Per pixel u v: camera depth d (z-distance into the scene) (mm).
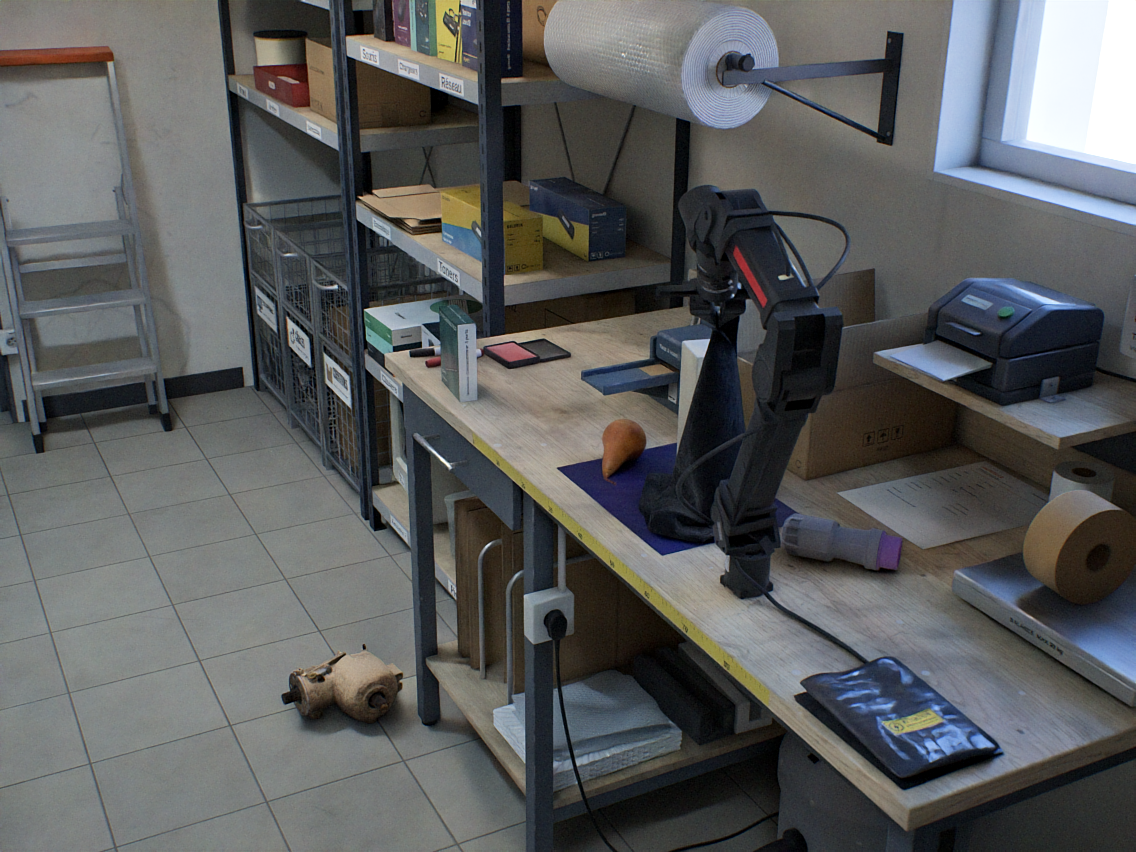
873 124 2411
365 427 3827
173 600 3561
